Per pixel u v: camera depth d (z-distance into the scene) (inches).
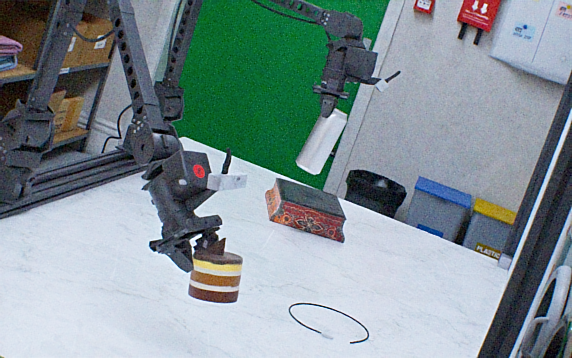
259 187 125.28
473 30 204.01
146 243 92.64
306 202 114.25
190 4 113.68
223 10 221.88
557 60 201.06
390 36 206.93
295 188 118.73
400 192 200.82
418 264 115.54
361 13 216.07
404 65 207.89
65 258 82.61
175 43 113.79
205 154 72.17
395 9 205.88
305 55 219.83
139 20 217.55
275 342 80.46
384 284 104.25
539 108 203.71
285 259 101.57
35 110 85.39
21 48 178.40
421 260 117.57
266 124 223.85
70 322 71.45
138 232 94.78
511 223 194.43
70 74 222.53
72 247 85.48
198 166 71.15
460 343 94.28
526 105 204.15
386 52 207.66
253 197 119.94
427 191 196.76
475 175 208.39
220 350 75.55
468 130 207.29
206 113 226.16
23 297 72.68
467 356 91.47
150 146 72.94
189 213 72.06
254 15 220.70
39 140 86.21
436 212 197.35
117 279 82.12
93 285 79.26
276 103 222.70
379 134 211.08
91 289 78.37
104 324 73.09
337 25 102.07
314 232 113.35
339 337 85.98
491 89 205.09
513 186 207.15
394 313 96.53
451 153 208.70
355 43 102.39
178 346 73.77
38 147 87.81
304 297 92.73
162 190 72.06
